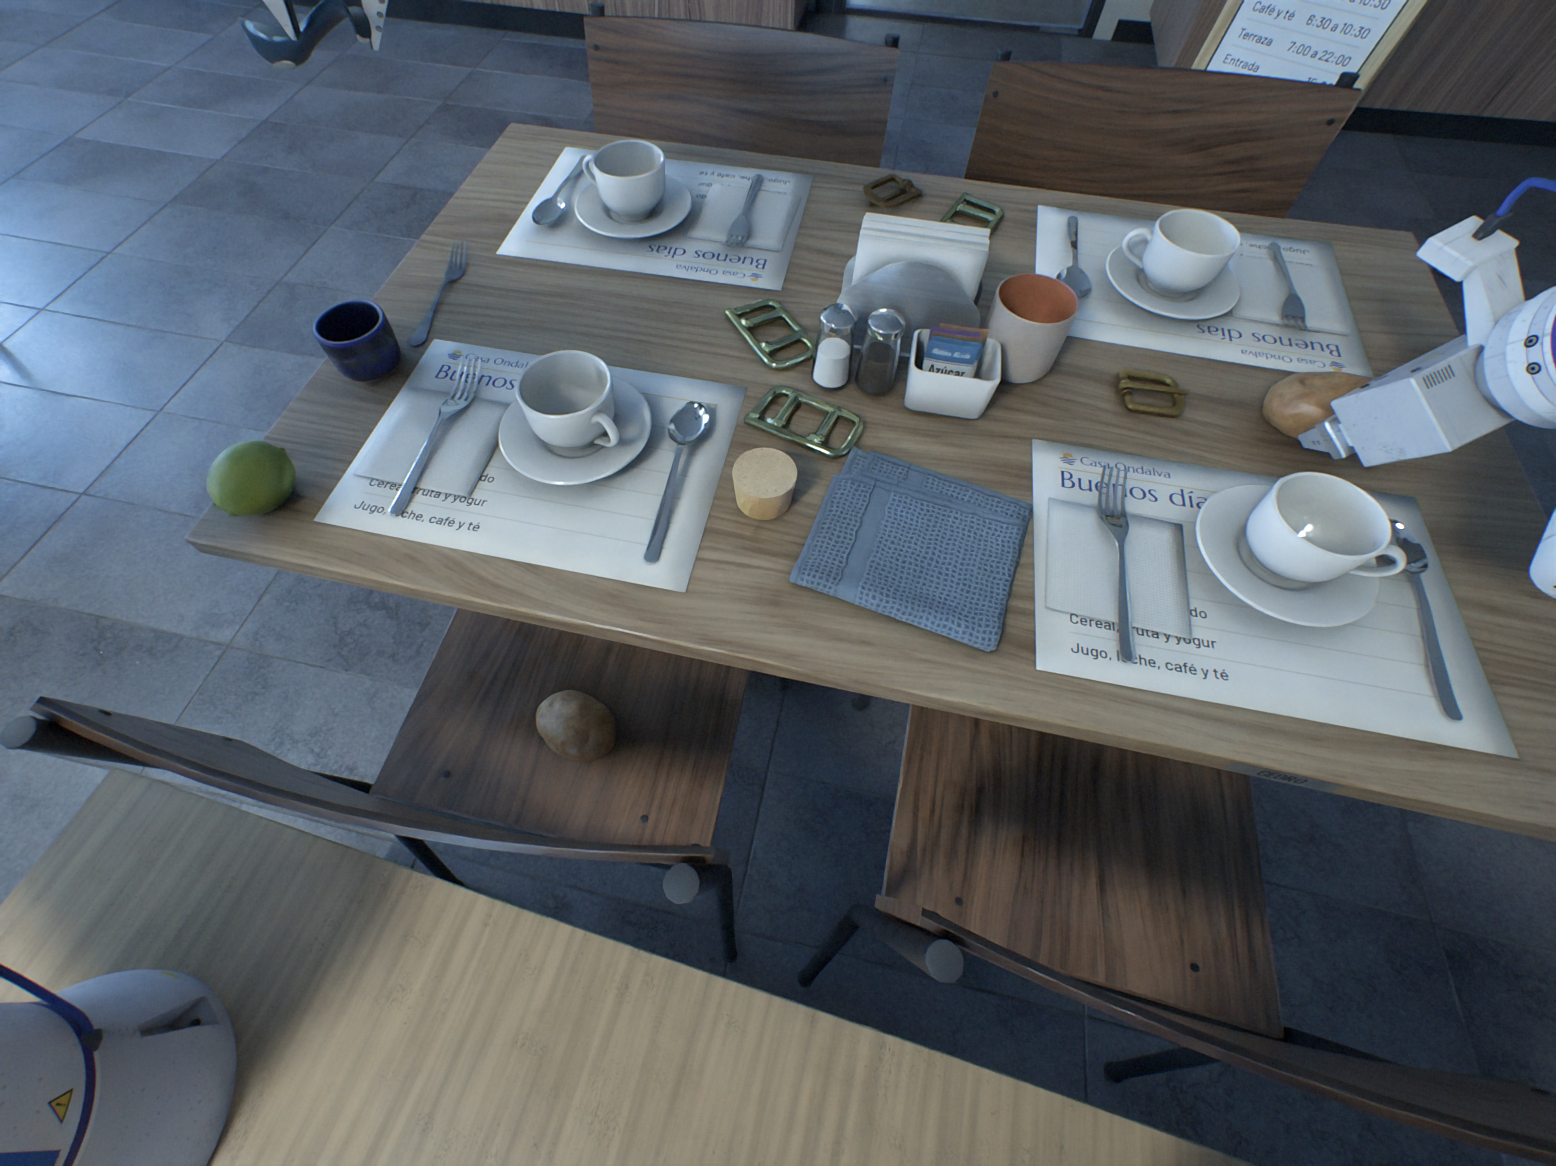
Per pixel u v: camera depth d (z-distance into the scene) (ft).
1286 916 3.762
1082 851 2.542
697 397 2.356
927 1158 1.740
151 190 7.335
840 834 3.977
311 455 2.223
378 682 4.448
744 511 2.092
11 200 7.207
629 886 3.829
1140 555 2.019
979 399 2.213
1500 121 7.703
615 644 2.972
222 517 2.095
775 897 3.803
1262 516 1.866
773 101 3.505
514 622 3.025
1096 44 9.194
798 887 3.830
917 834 2.572
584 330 2.535
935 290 2.234
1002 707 1.789
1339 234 2.859
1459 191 7.373
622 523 2.083
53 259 6.710
